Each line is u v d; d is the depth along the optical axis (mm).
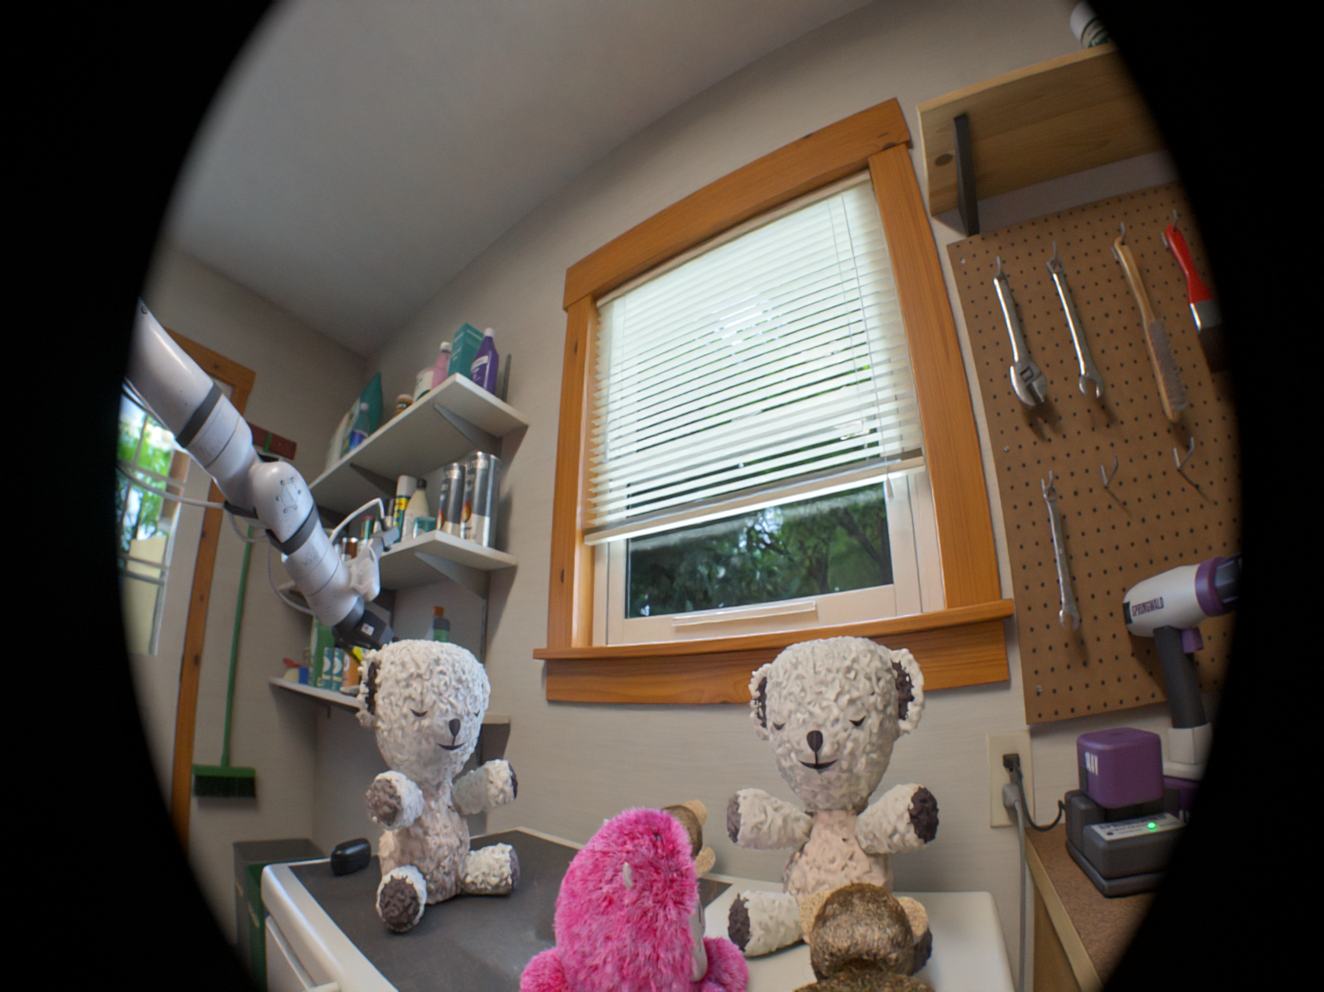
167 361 363
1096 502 580
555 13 1065
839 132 965
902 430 820
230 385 1668
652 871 350
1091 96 555
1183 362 526
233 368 1671
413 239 1694
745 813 492
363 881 541
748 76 1194
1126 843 309
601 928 325
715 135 1206
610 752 978
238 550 1652
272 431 1840
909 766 678
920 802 410
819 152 983
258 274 1685
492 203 1600
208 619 1499
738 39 1145
